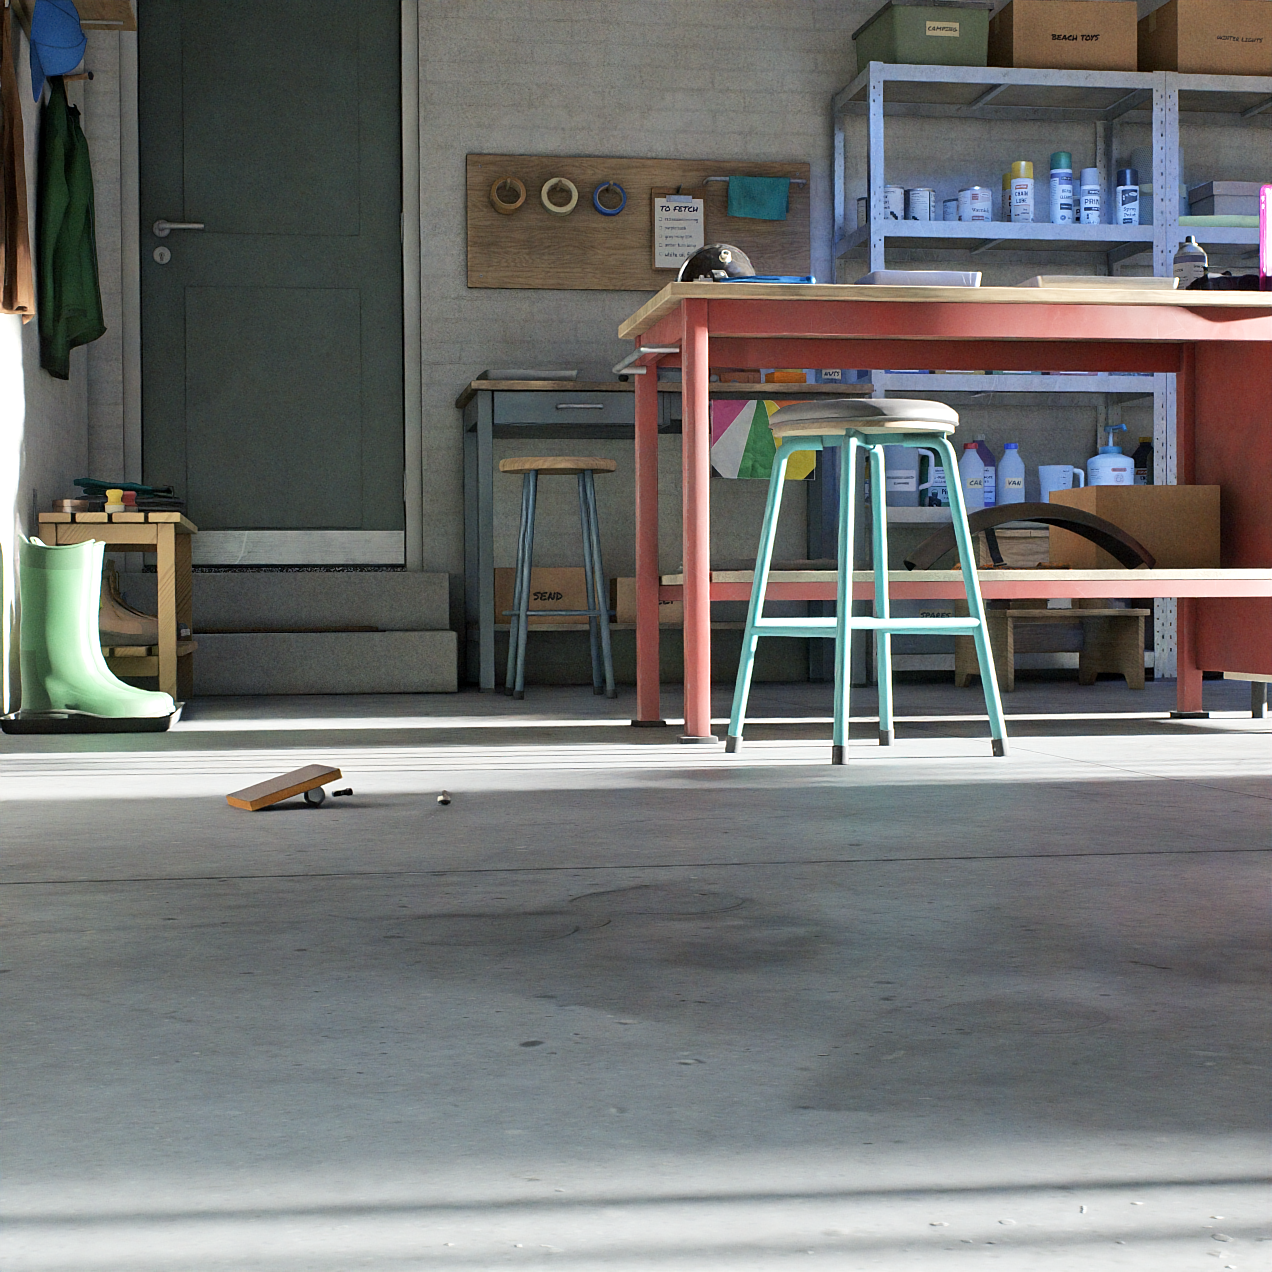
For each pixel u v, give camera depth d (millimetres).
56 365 5073
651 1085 1090
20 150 4147
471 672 6377
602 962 1464
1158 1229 835
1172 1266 789
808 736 3891
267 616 6075
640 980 1393
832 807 2551
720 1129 998
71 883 1900
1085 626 6118
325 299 6407
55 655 4184
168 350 6342
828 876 1912
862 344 4294
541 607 6026
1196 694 4401
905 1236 828
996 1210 863
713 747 3615
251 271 6376
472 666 6377
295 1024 1255
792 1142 973
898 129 6628
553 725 4296
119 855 2111
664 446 6530
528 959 1478
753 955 1488
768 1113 1029
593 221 6465
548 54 6454
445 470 6426
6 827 2386
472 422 6111
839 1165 933
